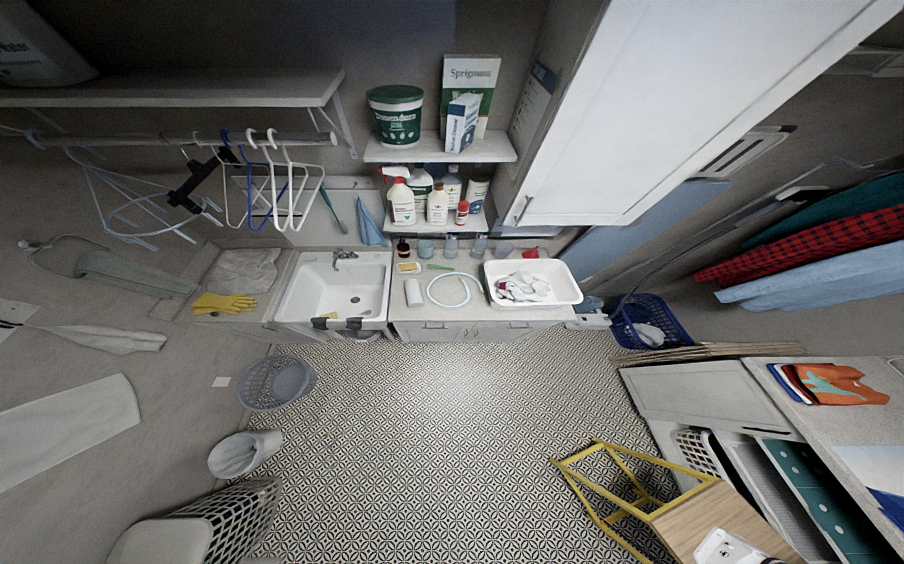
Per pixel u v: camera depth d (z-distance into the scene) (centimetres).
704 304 167.3
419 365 183.5
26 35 45.4
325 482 141.9
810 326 121.3
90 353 85.7
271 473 144.4
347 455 149.8
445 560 123.3
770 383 94.8
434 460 148.2
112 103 47.6
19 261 70.8
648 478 143.0
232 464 132.3
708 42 38.6
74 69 51.5
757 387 100.2
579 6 40.6
